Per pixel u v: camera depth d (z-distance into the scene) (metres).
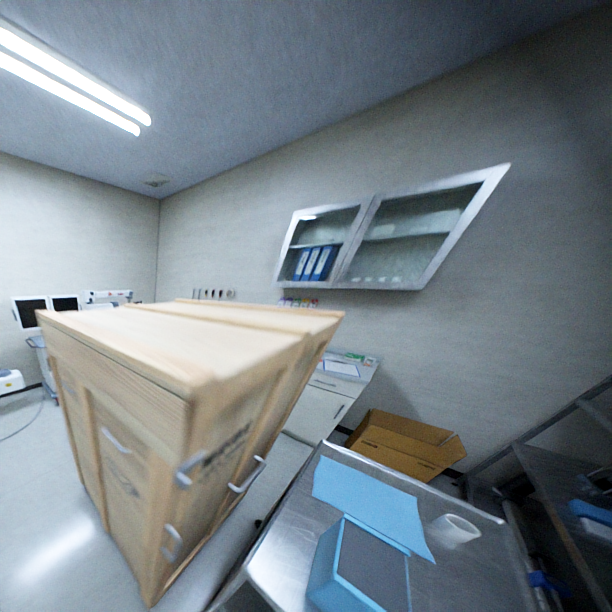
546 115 1.049
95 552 1.219
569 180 1.053
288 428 2.035
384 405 1.840
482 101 1.156
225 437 0.529
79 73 1.175
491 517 0.611
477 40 1.048
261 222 2.152
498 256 1.250
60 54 1.089
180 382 0.268
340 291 1.841
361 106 1.443
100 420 0.669
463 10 0.930
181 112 1.481
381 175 1.489
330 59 1.133
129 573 1.130
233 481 0.866
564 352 1.186
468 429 1.526
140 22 0.963
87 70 1.175
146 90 1.308
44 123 1.574
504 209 1.196
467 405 1.497
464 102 1.194
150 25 0.975
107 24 0.970
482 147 1.192
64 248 2.559
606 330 1.088
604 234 1.030
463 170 1.255
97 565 1.163
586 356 1.144
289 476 1.679
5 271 2.296
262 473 1.707
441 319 1.474
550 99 1.033
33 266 2.439
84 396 0.676
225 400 0.360
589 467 1.154
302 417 1.901
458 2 0.903
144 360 0.326
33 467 1.780
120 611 1.000
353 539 0.458
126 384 0.398
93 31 0.996
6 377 2.235
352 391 1.562
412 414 1.724
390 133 1.410
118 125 1.600
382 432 1.572
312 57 1.122
